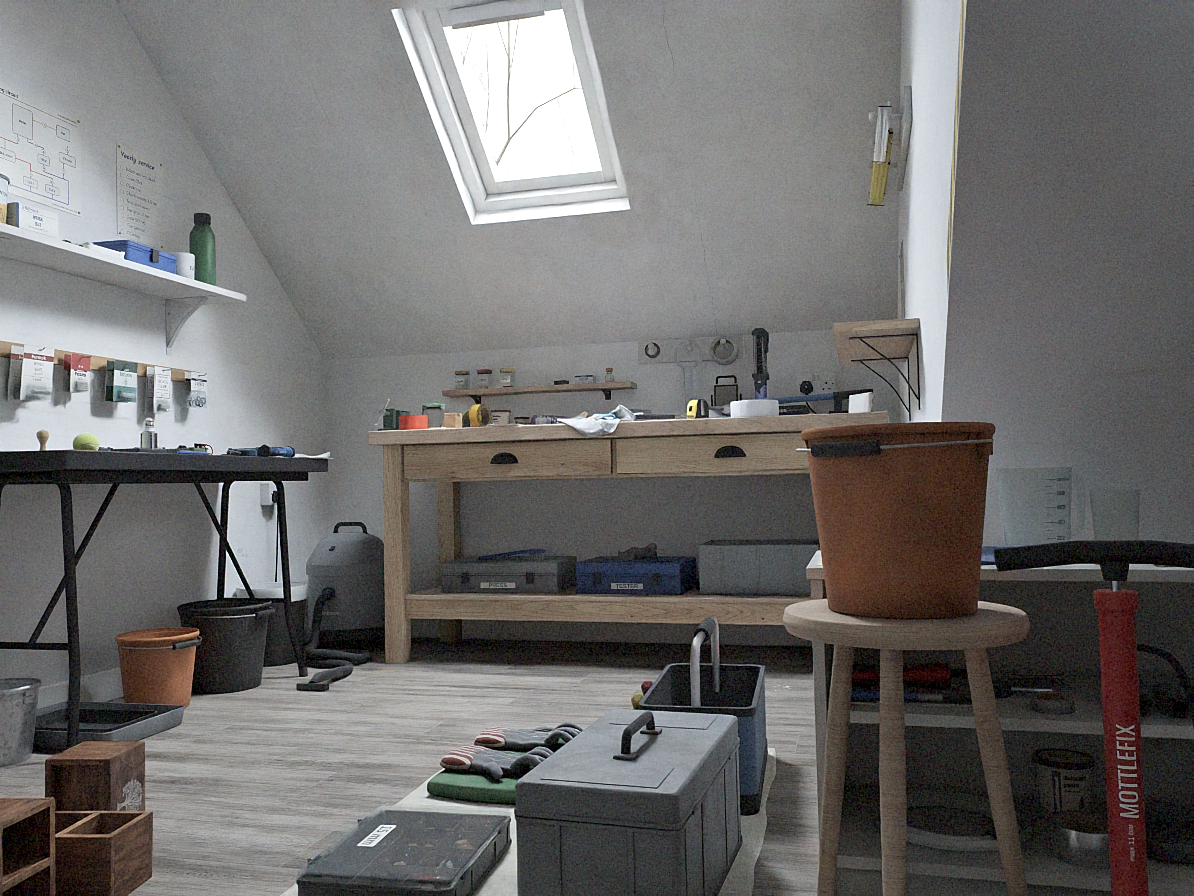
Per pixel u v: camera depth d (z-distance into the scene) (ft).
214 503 11.526
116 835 4.993
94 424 9.774
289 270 12.769
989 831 4.905
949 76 4.817
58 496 9.315
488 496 13.263
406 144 11.024
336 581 12.374
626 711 5.763
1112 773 3.623
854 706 4.902
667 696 7.356
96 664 9.711
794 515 12.170
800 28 9.359
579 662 11.337
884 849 3.803
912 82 7.712
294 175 11.594
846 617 4.017
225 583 11.681
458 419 11.664
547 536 13.023
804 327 12.158
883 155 8.084
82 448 8.779
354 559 12.423
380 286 12.734
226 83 10.791
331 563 12.377
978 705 4.211
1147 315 5.085
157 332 10.684
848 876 4.854
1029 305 5.149
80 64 9.760
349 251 12.361
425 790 6.683
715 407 11.089
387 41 10.115
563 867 4.371
